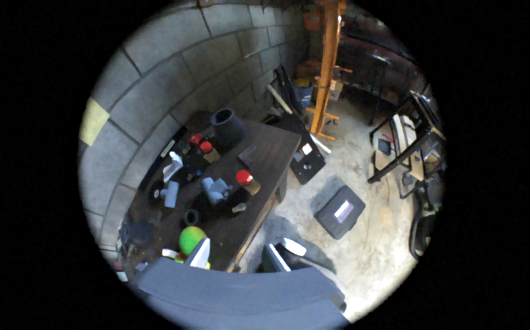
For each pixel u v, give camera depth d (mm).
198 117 502
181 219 274
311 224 869
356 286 473
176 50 284
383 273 433
